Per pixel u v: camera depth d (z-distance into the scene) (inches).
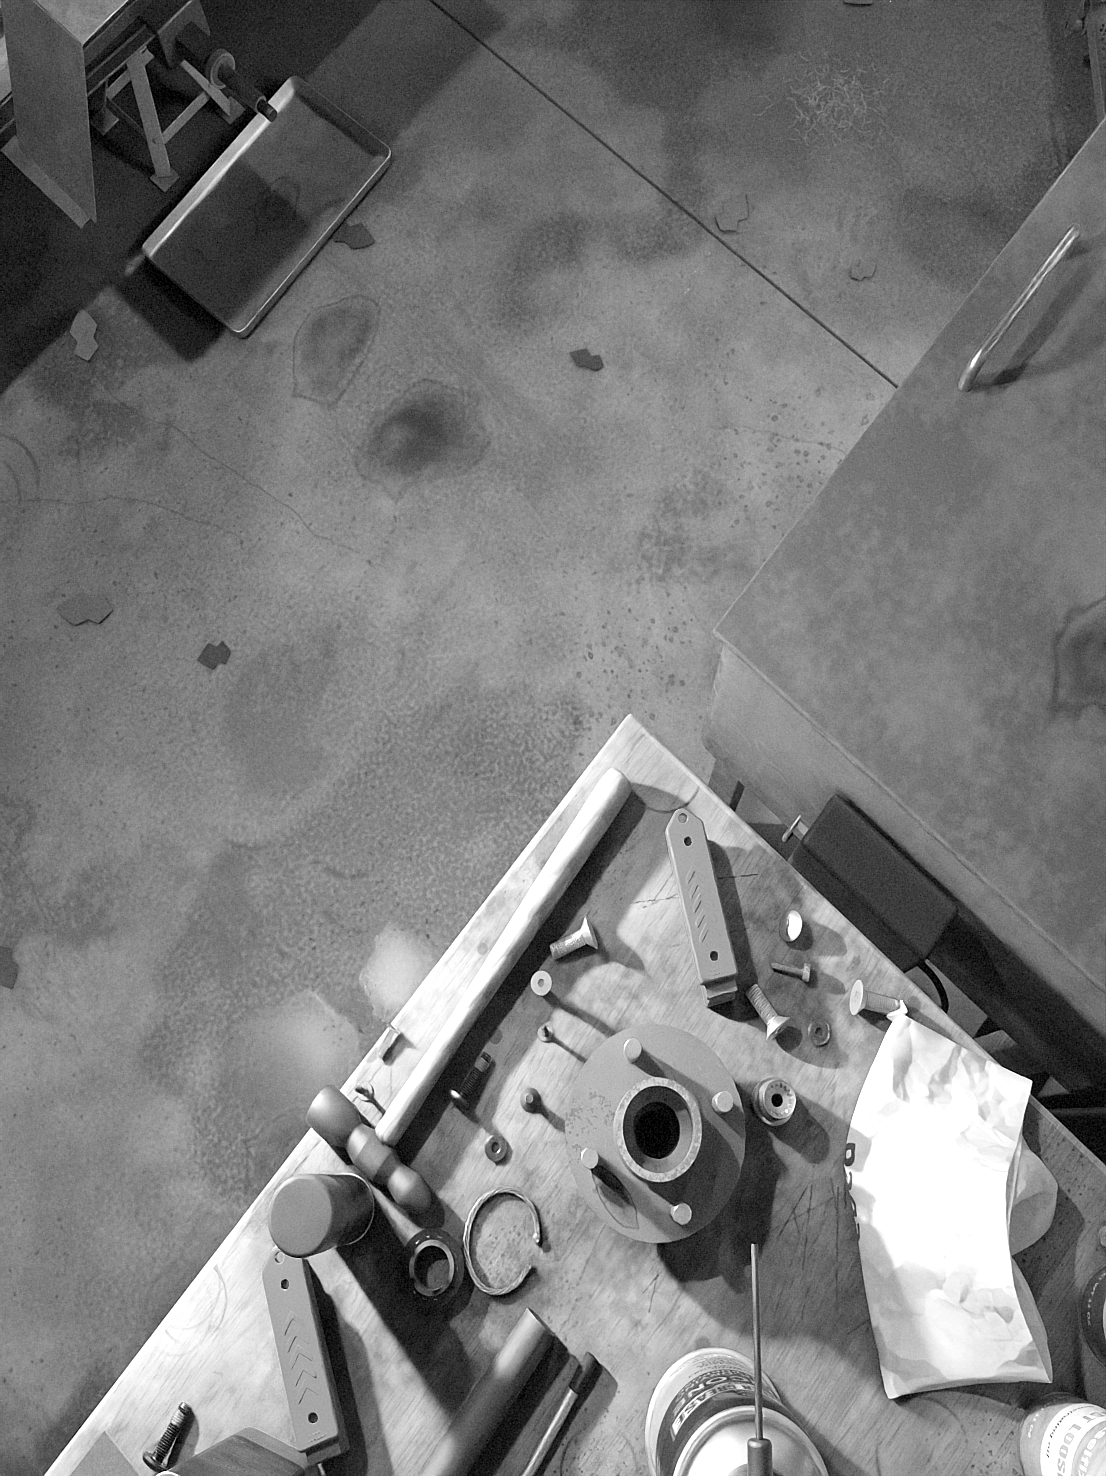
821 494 42.28
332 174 87.22
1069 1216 35.03
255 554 79.73
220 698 77.18
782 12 90.30
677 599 78.37
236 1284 34.96
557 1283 34.82
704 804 38.37
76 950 73.22
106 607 78.82
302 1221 29.87
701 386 82.34
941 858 40.33
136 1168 69.90
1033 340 43.70
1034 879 38.68
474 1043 36.59
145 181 87.45
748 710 44.05
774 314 83.68
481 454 81.31
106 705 77.20
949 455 42.58
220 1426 34.01
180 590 79.15
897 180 86.31
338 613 78.54
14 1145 70.36
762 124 87.76
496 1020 36.76
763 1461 25.15
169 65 76.57
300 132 88.21
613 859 37.97
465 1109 35.53
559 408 82.10
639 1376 34.15
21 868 74.58
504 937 36.37
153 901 73.90
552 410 82.07
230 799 75.46
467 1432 32.92
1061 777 39.52
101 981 72.71
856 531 41.90
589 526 79.81
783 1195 35.32
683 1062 34.80
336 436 81.86
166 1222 69.12
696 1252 34.96
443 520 80.11
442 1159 35.75
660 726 76.19
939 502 42.12
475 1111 36.08
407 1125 35.33
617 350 83.18
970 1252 32.21
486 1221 35.28
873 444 42.74
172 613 78.75
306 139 88.04
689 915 36.07
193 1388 34.28
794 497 80.09
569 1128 34.39
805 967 36.54
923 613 41.07
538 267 84.99
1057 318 43.91
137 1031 71.90
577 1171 34.09
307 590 79.00
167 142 88.29
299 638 78.14
